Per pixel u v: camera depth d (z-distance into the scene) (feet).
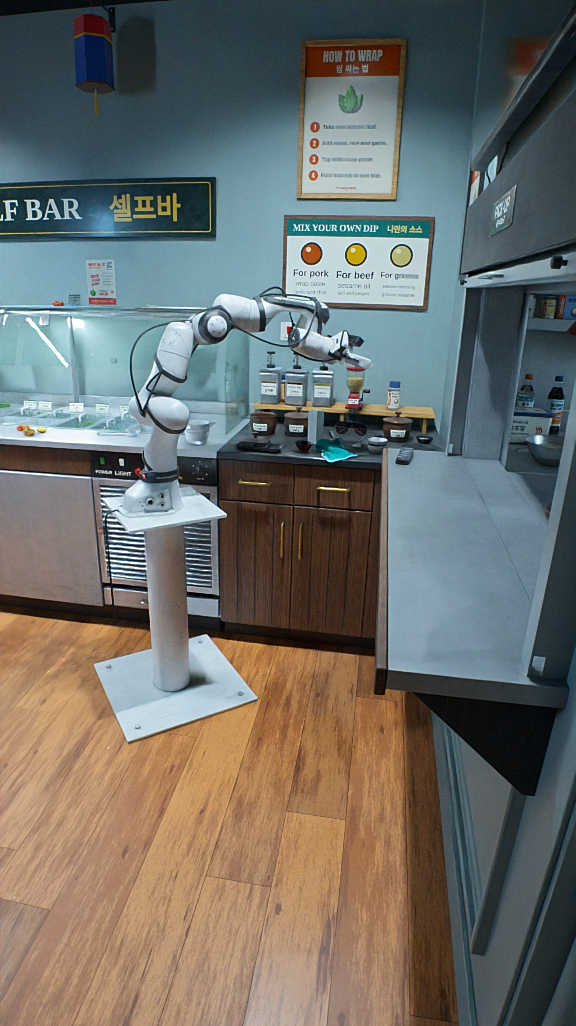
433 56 7.625
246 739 6.667
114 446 7.717
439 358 8.979
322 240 8.641
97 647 8.312
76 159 8.843
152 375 6.201
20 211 9.185
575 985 2.618
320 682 7.699
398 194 8.292
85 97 8.512
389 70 7.750
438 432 9.369
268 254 8.874
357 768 6.285
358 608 7.988
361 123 8.034
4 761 6.208
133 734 6.619
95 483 8.009
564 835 2.570
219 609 8.435
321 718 7.035
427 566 3.917
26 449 8.010
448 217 8.286
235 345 9.437
